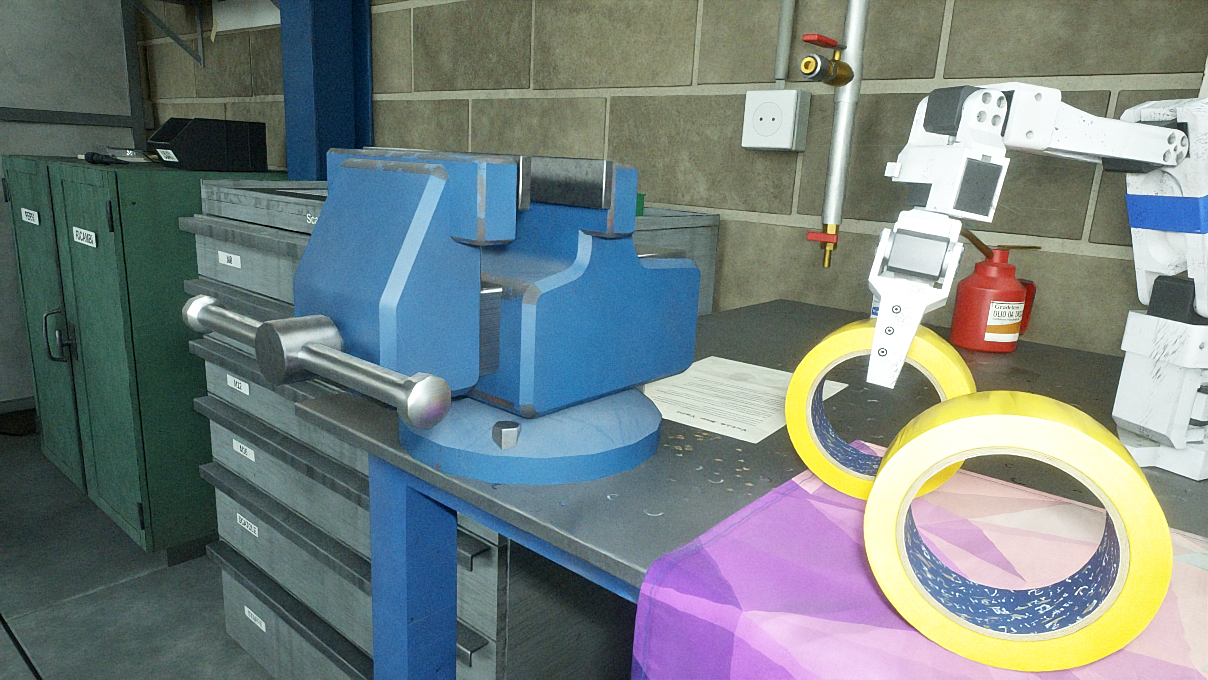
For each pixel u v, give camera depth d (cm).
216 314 44.9
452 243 40.5
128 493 193.1
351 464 121.7
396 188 40.7
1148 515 27.7
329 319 40.7
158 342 181.3
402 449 51.0
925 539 42.0
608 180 45.4
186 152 184.6
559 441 47.1
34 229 213.1
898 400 68.2
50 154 252.1
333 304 41.4
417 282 39.3
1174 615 35.8
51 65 247.7
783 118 113.2
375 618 63.9
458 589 107.5
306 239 120.6
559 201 47.7
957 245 42.3
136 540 192.8
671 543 40.3
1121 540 28.2
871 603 35.4
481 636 105.4
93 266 184.1
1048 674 31.0
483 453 46.3
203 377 191.0
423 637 62.3
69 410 215.5
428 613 62.2
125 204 170.3
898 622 34.0
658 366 56.8
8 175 221.5
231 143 192.1
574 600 115.1
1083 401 71.0
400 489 58.3
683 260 57.5
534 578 106.7
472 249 41.6
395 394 33.3
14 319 253.4
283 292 127.9
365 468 119.0
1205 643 33.7
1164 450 54.6
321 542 128.0
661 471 49.6
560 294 47.0
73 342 201.4
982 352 89.0
